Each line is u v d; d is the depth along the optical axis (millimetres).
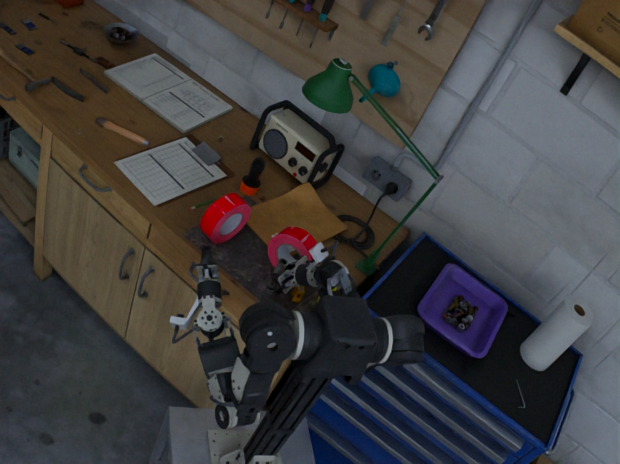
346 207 2034
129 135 1862
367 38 1816
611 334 1807
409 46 1754
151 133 1935
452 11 1636
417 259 1891
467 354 1654
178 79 2196
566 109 1615
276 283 1561
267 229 1808
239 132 2116
